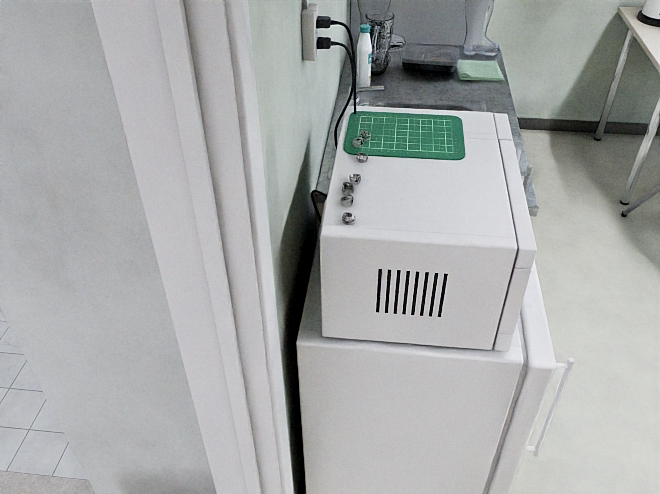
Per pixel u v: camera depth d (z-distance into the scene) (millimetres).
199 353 1058
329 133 1802
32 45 878
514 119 1857
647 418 2038
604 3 3013
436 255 1020
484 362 1165
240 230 866
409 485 1487
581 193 3014
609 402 2087
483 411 1264
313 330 1217
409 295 1087
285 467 1303
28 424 2038
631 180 2852
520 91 3355
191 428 1488
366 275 1067
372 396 1273
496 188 1116
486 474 1417
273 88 960
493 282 1044
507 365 1163
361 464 1450
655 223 2829
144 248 1113
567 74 3264
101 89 911
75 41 866
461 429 1313
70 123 956
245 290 944
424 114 1323
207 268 906
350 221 1045
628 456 1933
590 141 3386
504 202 1083
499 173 1153
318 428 1373
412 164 1179
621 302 2446
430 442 1358
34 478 1892
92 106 932
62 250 1141
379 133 1263
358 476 1487
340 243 1026
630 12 2947
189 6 666
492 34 3172
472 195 1100
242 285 938
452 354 1168
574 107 3379
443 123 1292
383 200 1091
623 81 3254
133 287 1185
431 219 1048
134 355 1325
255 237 880
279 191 1074
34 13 846
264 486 1335
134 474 1672
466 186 1122
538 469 1902
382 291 1088
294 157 1214
